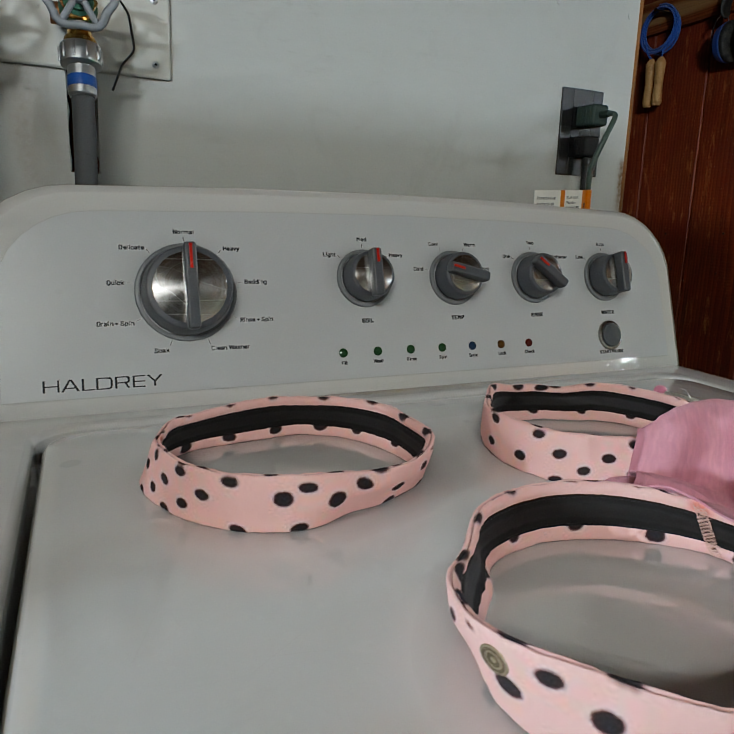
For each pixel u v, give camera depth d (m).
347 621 0.233
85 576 0.257
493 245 0.624
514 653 0.179
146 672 0.204
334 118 0.753
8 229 0.459
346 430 0.422
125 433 0.423
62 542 0.284
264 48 0.707
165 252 0.479
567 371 0.646
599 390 0.480
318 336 0.543
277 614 0.236
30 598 0.246
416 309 0.583
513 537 0.284
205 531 0.295
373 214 0.576
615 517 0.296
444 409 0.499
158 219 0.500
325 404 0.420
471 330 0.604
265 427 0.415
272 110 0.723
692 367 1.840
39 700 0.194
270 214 0.537
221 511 0.293
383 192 0.796
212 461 0.377
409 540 0.293
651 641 0.228
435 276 0.591
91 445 0.399
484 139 0.839
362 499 0.312
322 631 0.227
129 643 0.217
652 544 0.298
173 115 0.682
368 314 0.563
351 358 0.553
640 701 0.163
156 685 0.199
